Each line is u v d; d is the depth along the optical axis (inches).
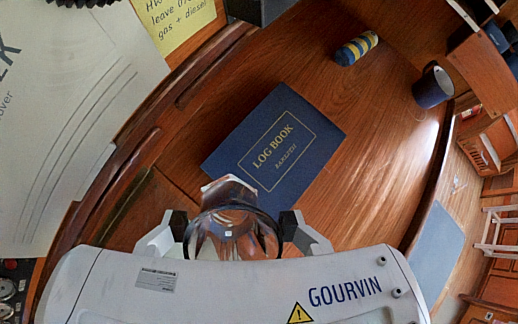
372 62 16.03
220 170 12.95
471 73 9.27
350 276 3.26
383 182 13.75
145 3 4.29
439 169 13.16
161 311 2.54
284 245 12.72
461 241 43.29
